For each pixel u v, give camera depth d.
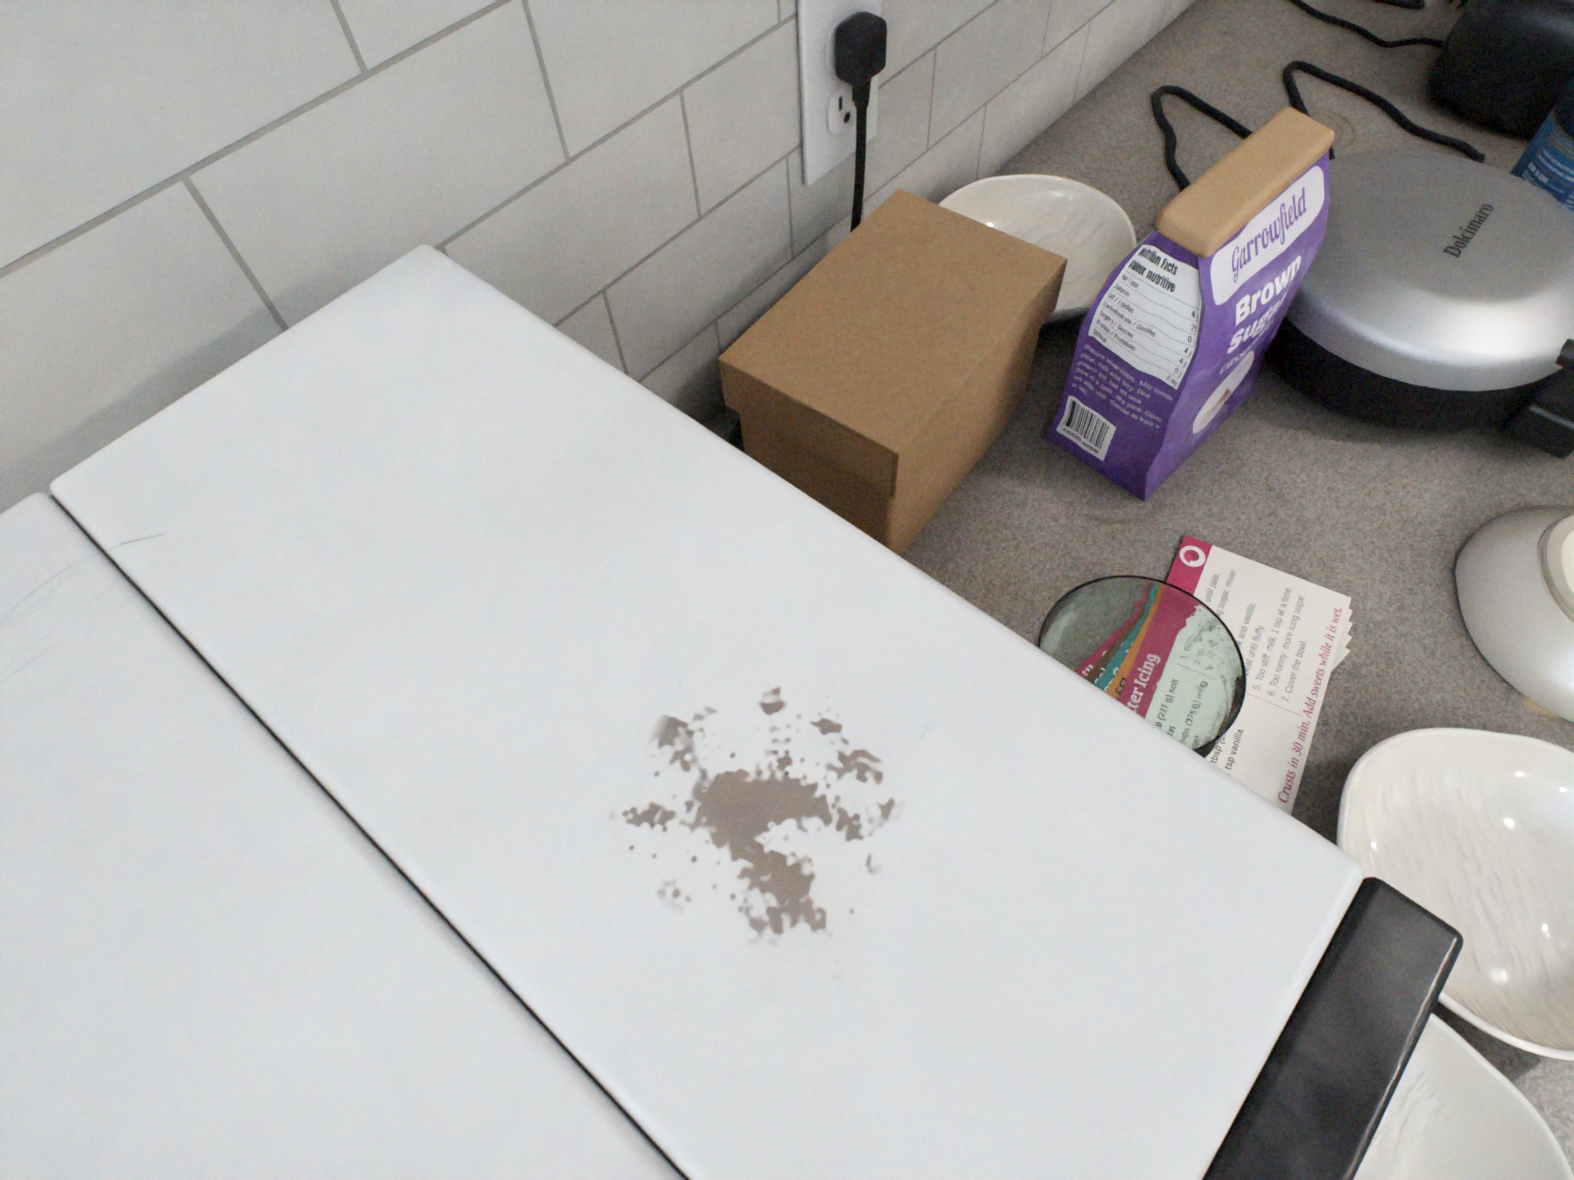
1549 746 0.466
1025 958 0.196
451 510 0.263
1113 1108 0.181
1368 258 0.576
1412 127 0.792
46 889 0.210
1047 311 0.563
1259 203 0.471
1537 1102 0.420
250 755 0.226
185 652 0.242
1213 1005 0.190
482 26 0.369
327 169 0.353
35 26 0.267
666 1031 0.191
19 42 0.266
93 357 0.326
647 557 0.253
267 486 0.270
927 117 0.656
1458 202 0.599
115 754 0.227
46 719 0.233
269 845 0.214
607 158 0.454
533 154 0.420
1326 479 0.606
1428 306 0.558
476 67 0.377
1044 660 0.233
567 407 0.282
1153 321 0.508
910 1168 0.177
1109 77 0.853
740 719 0.227
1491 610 0.534
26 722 0.232
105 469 0.275
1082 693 0.228
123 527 0.263
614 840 0.212
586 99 0.426
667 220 0.510
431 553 0.255
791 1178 0.177
